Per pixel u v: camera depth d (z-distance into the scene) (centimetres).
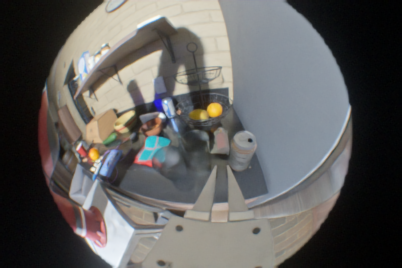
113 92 61.3
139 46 36.7
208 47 42.8
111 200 21.7
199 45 42.3
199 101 60.0
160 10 22.8
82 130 101.4
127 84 58.0
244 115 43.4
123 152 43.6
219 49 42.9
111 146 50.6
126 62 46.3
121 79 54.7
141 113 73.5
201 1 18.8
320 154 5.2
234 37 27.3
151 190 26.4
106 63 31.7
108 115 61.6
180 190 25.7
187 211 7.6
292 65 8.5
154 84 57.3
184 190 25.5
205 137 41.1
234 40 28.8
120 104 69.7
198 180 27.4
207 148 36.4
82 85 30.4
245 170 26.2
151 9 20.6
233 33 26.1
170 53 42.4
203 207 8.2
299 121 10.8
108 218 13.7
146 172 32.3
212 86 59.7
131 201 42.7
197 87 61.0
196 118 43.9
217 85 59.0
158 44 41.0
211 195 9.9
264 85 21.2
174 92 63.8
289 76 10.6
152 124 52.5
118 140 54.1
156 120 51.7
